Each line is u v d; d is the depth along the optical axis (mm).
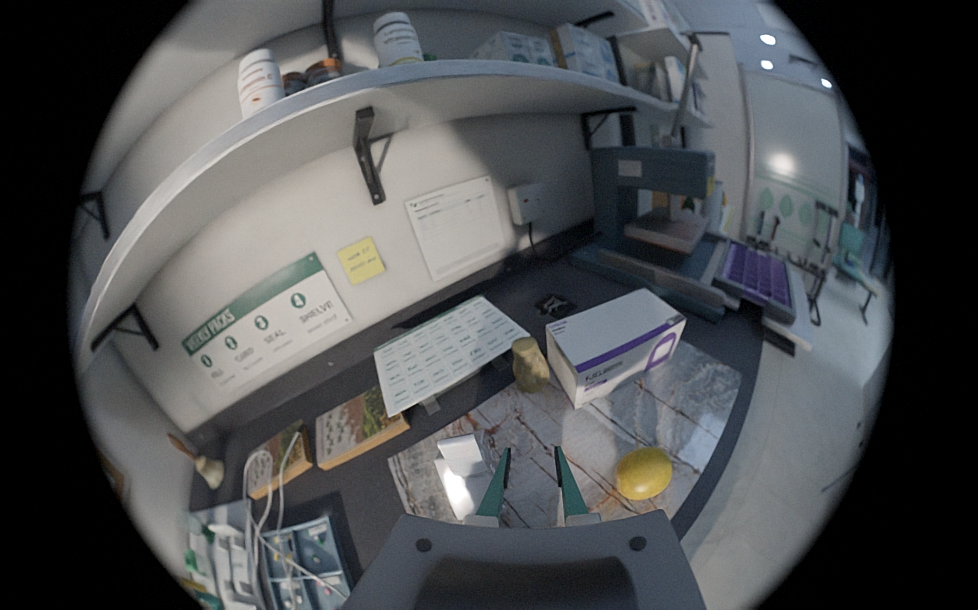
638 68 504
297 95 121
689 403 229
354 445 281
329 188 347
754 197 803
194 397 264
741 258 350
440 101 262
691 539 363
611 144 675
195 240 219
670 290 387
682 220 442
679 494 145
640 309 295
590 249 606
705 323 323
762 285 267
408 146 390
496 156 491
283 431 314
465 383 377
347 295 438
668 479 141
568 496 89
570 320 318
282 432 312
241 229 276
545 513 187
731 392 205
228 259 276
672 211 436
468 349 370
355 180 366
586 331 292
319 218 357
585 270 579
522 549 52
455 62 177
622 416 257
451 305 563
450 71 181
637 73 523
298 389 421
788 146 379
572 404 290
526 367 293
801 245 551
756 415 606
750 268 318
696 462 164
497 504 91
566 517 78
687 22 704
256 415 370
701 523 396
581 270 583
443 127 406
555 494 203
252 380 362
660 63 574
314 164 314
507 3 268
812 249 437
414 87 185
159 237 101
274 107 114
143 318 147
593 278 540
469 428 304
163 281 182
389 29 142
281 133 146
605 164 489
